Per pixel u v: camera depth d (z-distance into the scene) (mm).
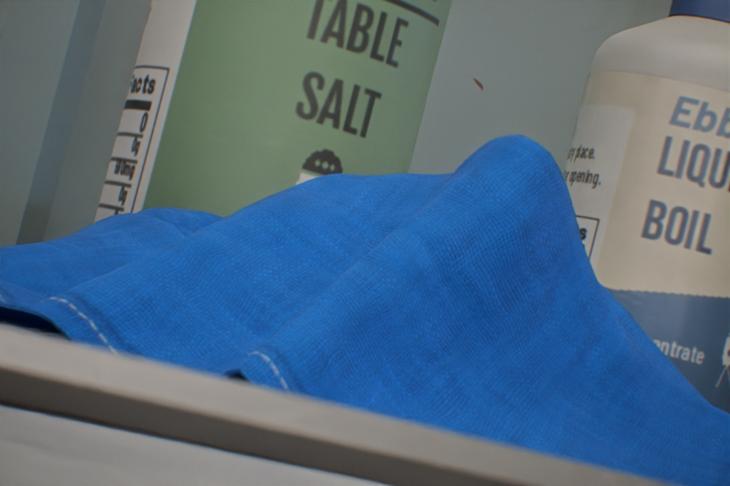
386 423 174
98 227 499
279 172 587
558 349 400
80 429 275
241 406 166
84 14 751
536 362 396
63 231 771
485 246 388
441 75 844
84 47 760
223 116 588
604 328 408
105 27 772
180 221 519
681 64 672
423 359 379
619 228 672
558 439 389
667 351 665
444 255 383
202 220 526
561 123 874
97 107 773
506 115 860
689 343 666
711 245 668
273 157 586
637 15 888
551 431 390
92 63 771
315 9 588
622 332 413
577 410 398
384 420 174
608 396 405
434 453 175
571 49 873
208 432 166
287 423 168
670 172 668
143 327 387
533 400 393
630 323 438
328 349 363
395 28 599
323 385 361
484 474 178
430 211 385
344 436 171
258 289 400
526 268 394
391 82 601
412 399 376
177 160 591
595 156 683
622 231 671
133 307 388
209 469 265
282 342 358
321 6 589
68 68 749
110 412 162
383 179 428
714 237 668
